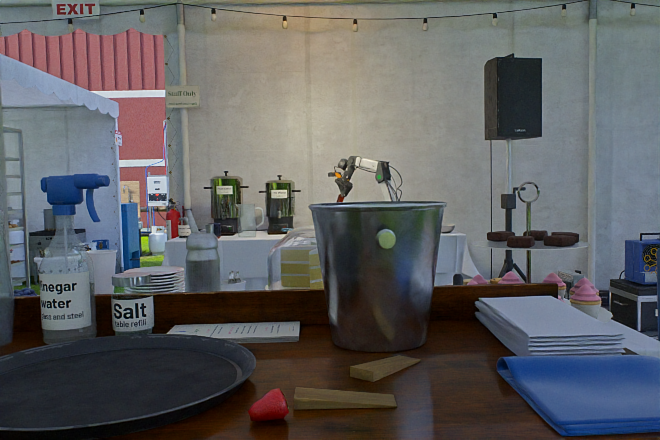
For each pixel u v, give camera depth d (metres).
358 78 4.554
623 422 0.584
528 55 4.579
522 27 4.565
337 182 4.081
